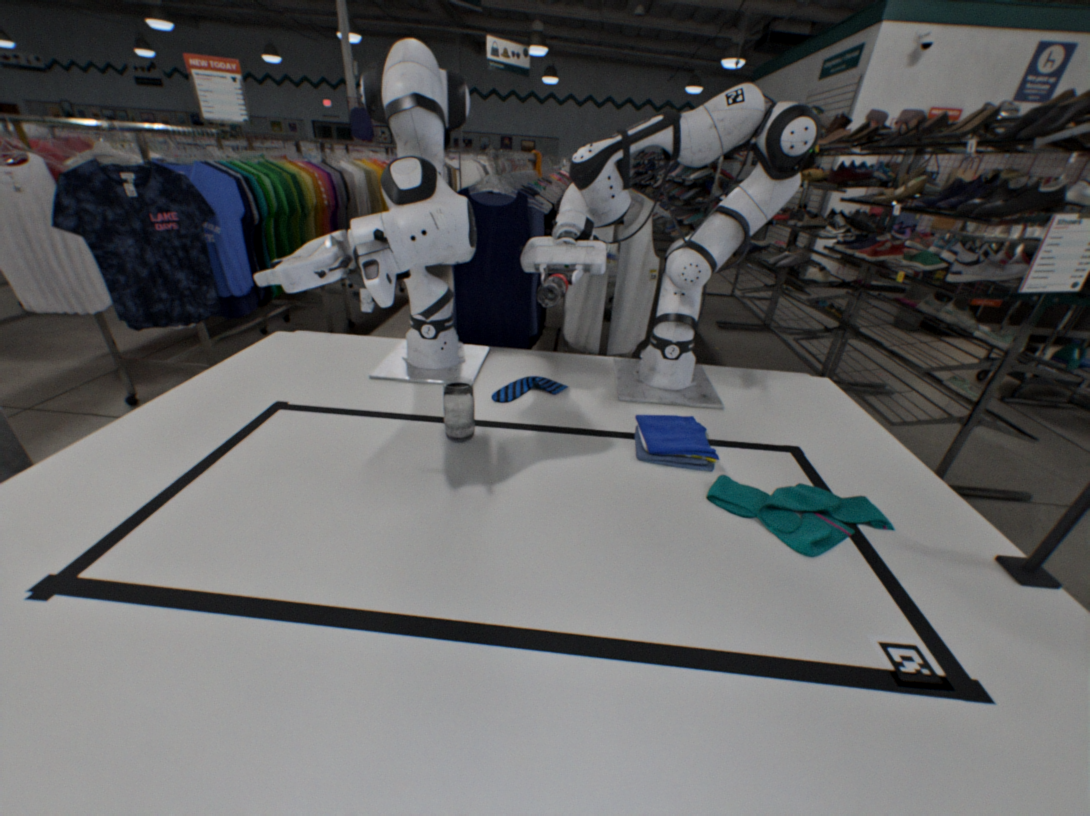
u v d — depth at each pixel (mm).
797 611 680
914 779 498
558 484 910
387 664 572
